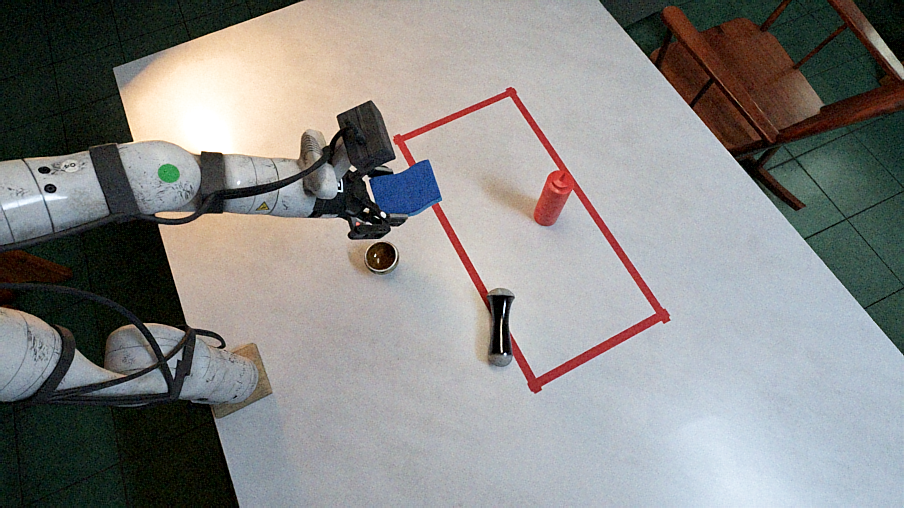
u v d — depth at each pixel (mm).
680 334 947
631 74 1201
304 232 1039
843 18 1365
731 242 1023
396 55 1230
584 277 995
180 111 1167
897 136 1972
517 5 1295
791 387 907
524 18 1277
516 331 952
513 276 997
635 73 1202
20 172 375
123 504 1474
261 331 956
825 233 1807
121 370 588
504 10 1289
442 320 962
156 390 596
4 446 1540
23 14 2276
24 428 1561
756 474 850
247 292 988
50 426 1562
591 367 924
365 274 1001
